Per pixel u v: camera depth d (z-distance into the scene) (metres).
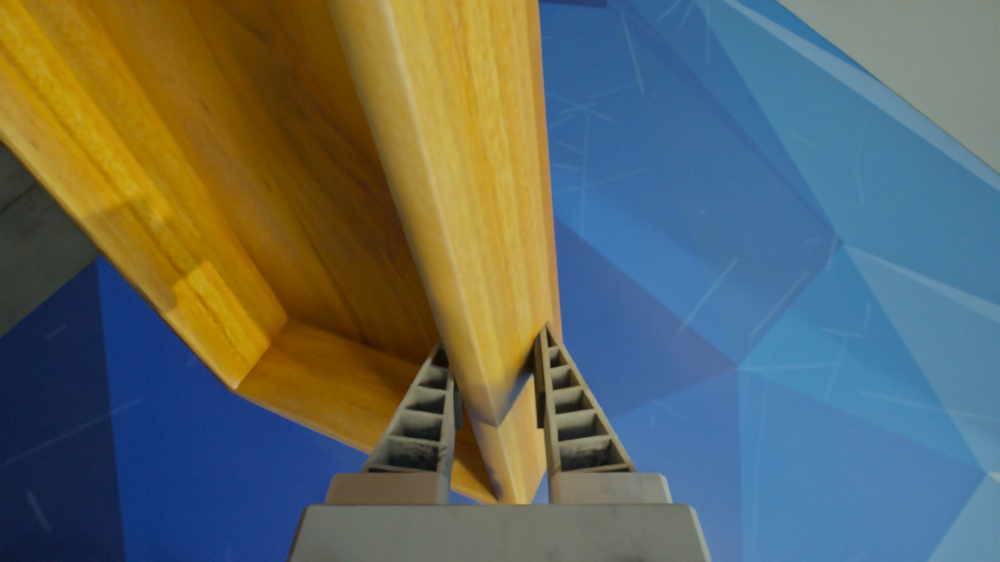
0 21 0.159
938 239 0.585
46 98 0.174
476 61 0.106
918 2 0.550
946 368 0.547
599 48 0.607
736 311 0.543
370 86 0.091
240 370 0.277
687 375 0.521
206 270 0.244
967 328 0.561
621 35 0.615
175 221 0.225
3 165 1.290
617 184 0.566
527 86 0.130
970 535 0.507
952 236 0.587
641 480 0.132
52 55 0.172
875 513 0.504
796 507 0.499
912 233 0.584
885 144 0.610
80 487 0.450
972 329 0.561
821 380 0.532
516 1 0.114
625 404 0.509
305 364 0.280
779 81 0.618
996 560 0.503
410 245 0.120
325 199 0.202
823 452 0.514
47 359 0.473
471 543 0.107
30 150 0.174
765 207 0.575
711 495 0.495
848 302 0.556
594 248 0.546
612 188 0.565
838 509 0.502
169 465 0.461
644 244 0.552
